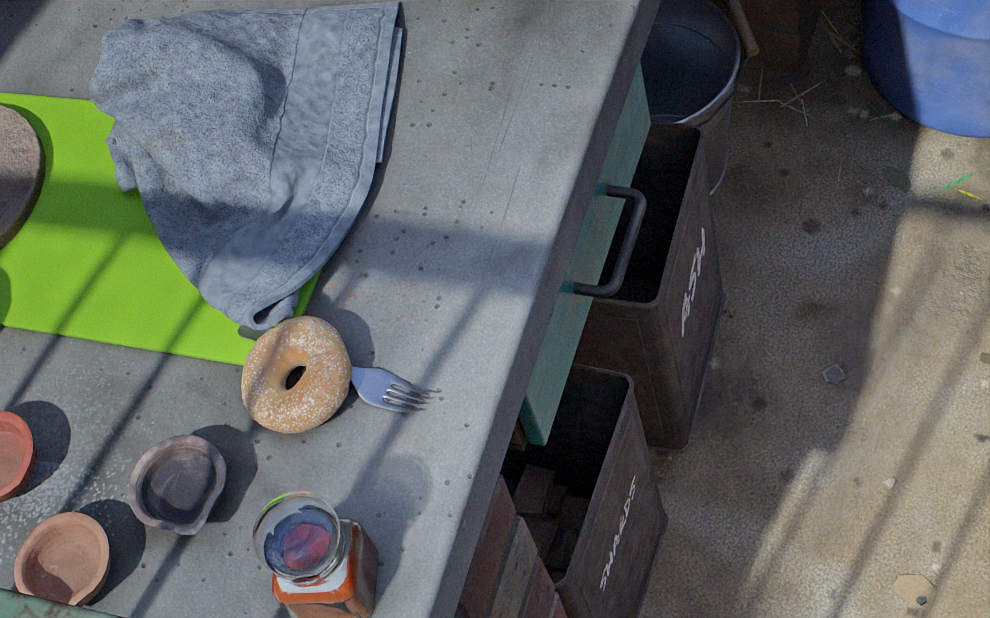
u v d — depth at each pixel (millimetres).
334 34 1191
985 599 1930
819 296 2092
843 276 2102
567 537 1902
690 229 1787
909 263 2105
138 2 1245
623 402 1712
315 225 1126
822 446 2012
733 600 1941
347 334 1112
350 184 1138
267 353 1072
